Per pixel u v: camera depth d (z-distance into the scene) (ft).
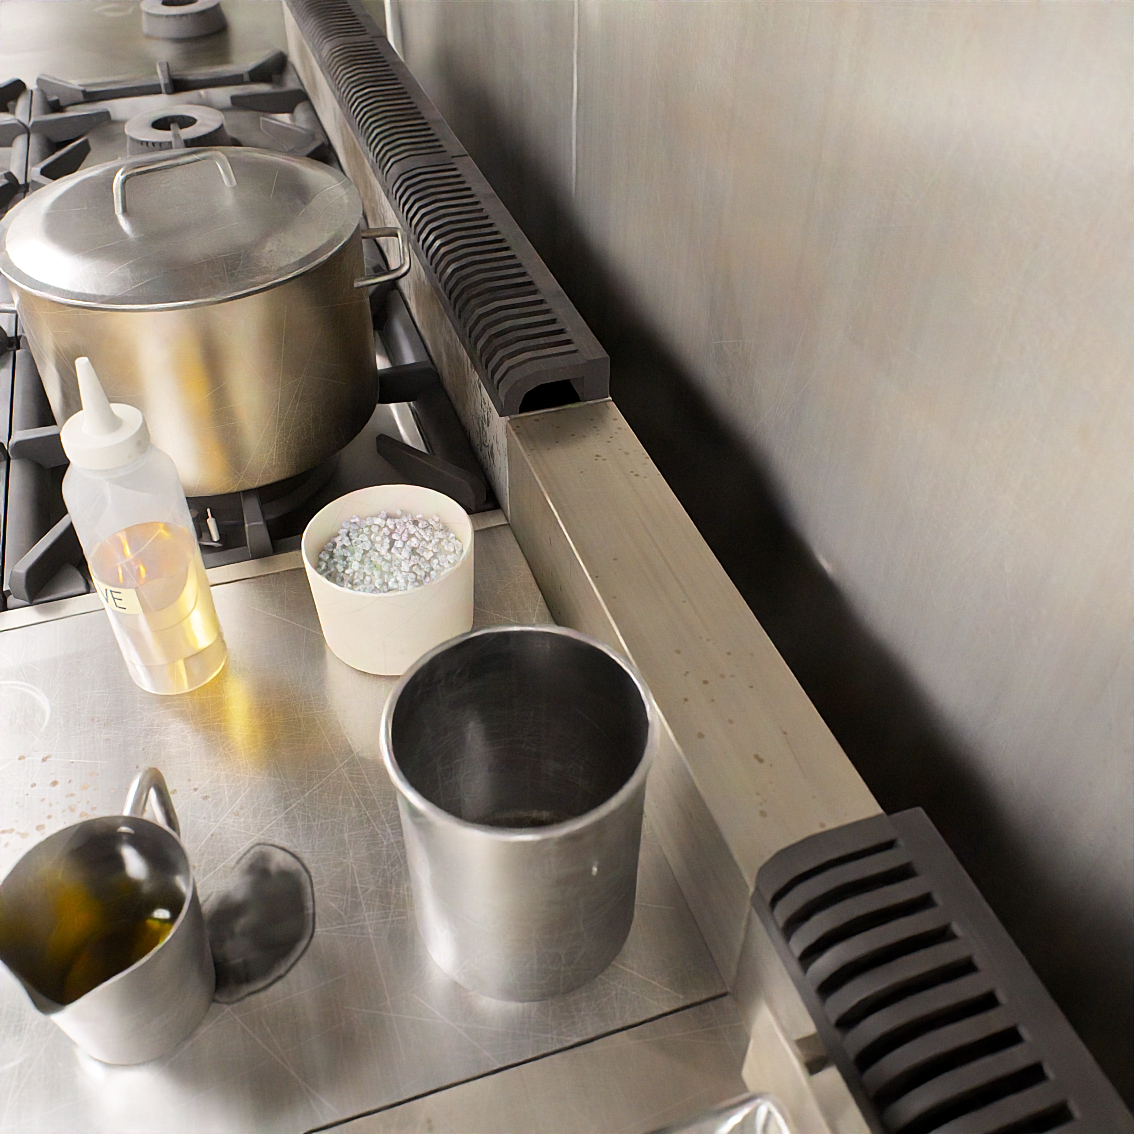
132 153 5.167
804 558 2.754
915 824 1.762
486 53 4.510
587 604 2.422
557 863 1.716
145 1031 1.836
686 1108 1.882
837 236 2.293
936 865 1.706
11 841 2.259
